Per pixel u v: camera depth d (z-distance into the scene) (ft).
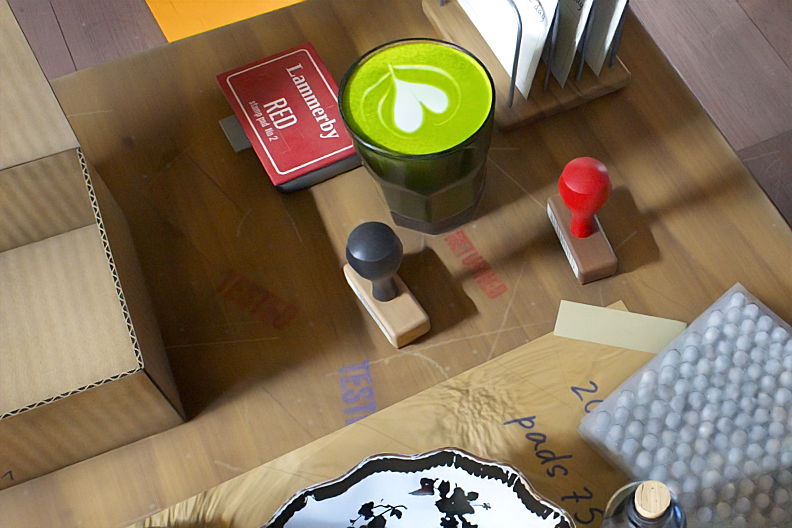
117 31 5.866
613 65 2.181
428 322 1.848
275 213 2.000
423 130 1.755
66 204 1.878
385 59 1.826
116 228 1.814
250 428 1.784
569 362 1.879
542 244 2.001
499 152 2.102
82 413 1.611
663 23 6.140
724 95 5.897
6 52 1.653
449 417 1.813
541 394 1.845
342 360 1.857
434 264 1.965
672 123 2.164
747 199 2.081
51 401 1.551
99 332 1.844
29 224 1.880
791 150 5.731
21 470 1.675
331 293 1.921
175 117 2.097
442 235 1.997
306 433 1.785
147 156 2.047
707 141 2.147
